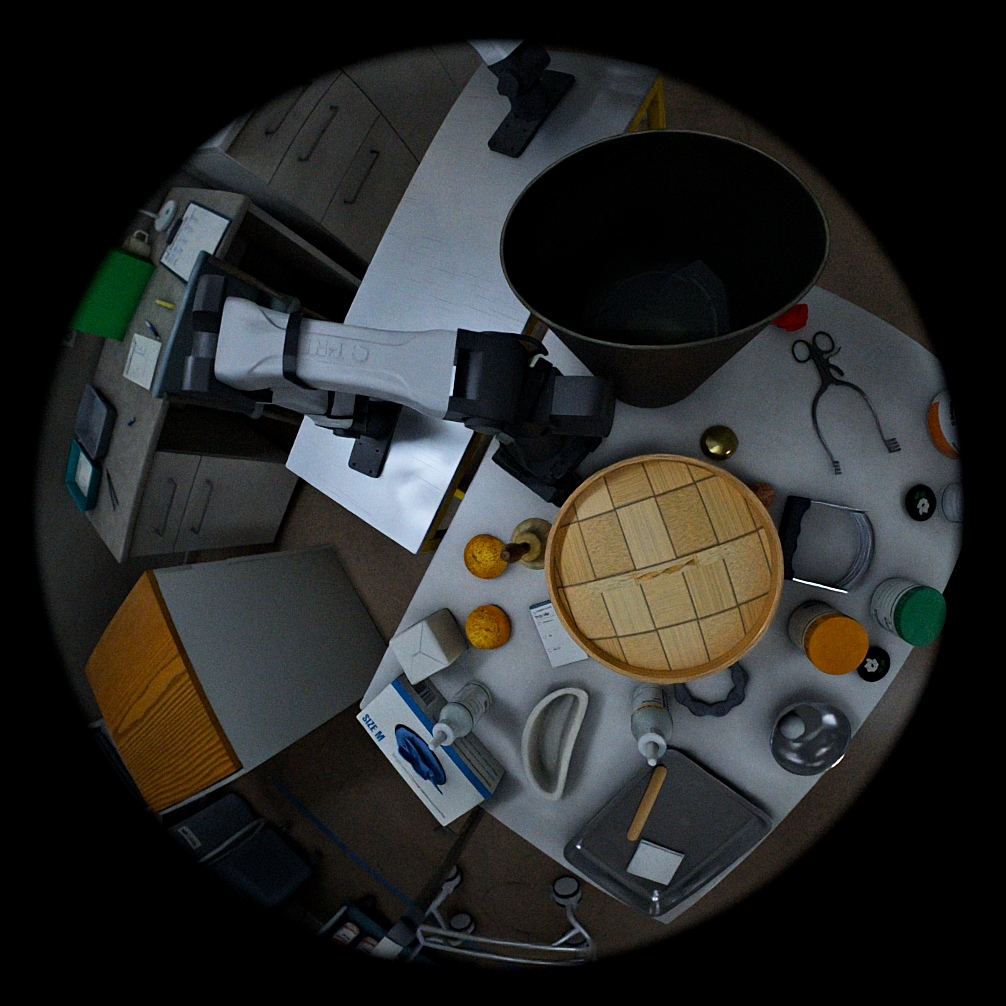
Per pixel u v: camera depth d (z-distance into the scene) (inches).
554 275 17.25
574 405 13.89
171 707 40.26
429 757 24.80
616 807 23.65
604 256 18.40
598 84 23.18
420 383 12.34
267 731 41.98
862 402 19.17
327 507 70.49
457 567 27.26
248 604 50.05
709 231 15.70
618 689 23.72
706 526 16.53
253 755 39.05
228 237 39.65
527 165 25.02
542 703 23.83
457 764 24.45
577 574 18.66
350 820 70.31
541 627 24.98
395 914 67.67
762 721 20.95
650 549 16.99
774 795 20.55
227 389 12.15
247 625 48.14
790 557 19.74
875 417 18.90
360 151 48.39
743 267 15.82
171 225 42.30
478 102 26.20
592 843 24.14
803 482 20.32
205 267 36.77
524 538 23.28
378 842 68.23
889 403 18.65
